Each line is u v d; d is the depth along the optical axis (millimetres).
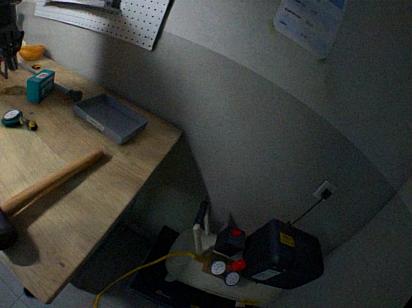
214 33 482
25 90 482
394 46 190
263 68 464
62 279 159
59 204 259
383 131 307
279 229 426
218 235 521
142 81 642
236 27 449
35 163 301
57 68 714
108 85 710
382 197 346
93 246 225
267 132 530
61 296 540
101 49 657
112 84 700
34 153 319
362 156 381
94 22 596
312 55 380
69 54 735
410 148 224
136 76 644
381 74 262
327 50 349
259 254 407
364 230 403
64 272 170
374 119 322
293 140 499
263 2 383
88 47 678
